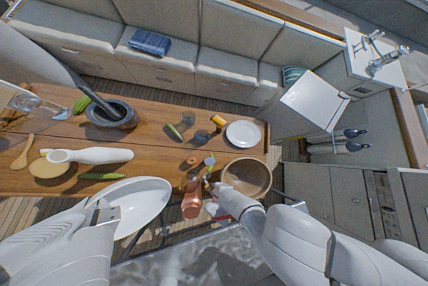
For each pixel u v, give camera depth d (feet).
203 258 1.575
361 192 2.363
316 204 3.158
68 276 0.277
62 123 1.544
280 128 2.608
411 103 3.172
